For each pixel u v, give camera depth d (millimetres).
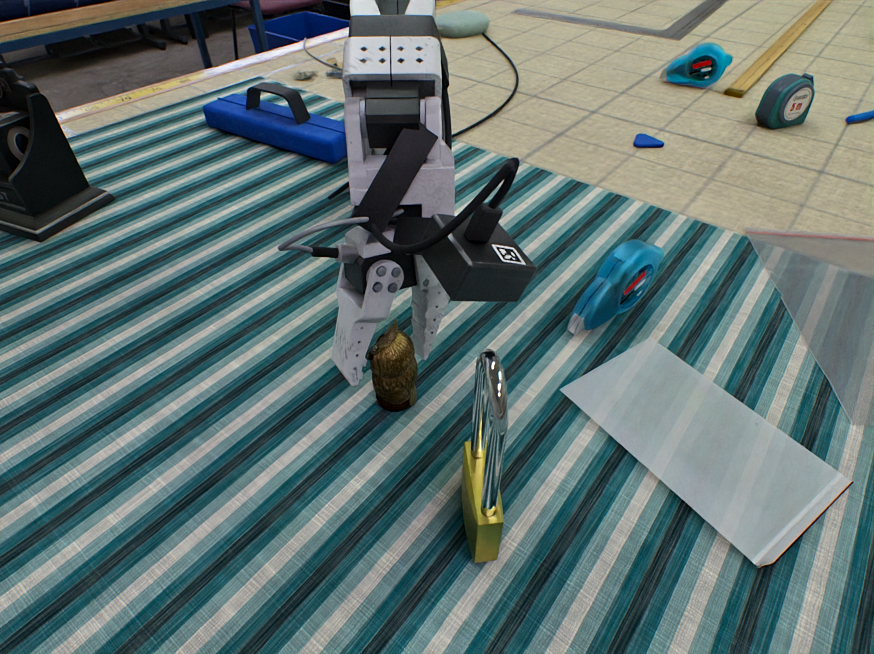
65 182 541
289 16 2922
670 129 736
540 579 292
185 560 298
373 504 323
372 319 325
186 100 798
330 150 634
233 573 293
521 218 563
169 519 315
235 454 348
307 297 465
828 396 388
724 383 397
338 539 307
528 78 883
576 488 332
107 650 265
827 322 447
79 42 3636
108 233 536
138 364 406
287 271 492
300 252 515
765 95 723
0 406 376
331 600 283
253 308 454
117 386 390
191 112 764
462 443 356
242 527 312
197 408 376
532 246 525
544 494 329
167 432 361
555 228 549
